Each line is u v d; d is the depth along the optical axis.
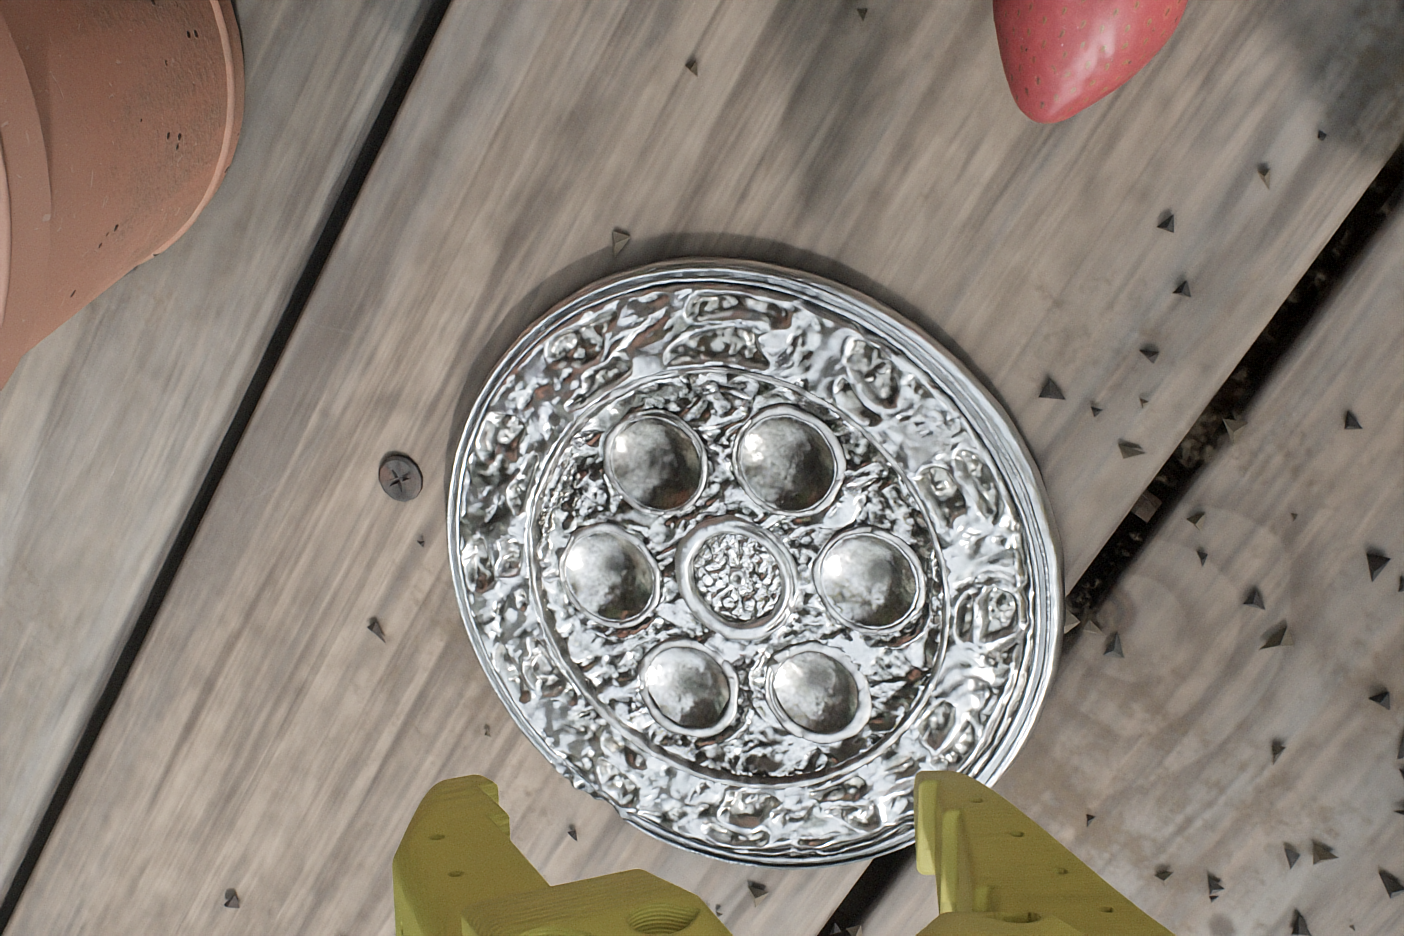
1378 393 0.302
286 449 0.369
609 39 0.325
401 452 0.361
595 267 0.338
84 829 0.413
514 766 0.373
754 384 0.330
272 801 0.394
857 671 0.340
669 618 0.349
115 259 0.322
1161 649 0.325
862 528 0.332
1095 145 0.305
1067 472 0.322
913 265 0.320
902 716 0.339
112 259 0.320
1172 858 0.336
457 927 0.225
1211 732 0.327
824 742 0.346
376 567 0.370
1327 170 0.295
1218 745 0.327
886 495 0.329
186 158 0.331
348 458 0.365
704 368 0.330
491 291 0.345
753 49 0.318
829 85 0.315
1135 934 0.220
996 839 0.244
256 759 0.393
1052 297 0.314
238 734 0.392
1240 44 0.294
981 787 0.259
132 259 0.332
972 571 0.326
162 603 0.390
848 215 0.321
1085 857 0.341
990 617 0.328
